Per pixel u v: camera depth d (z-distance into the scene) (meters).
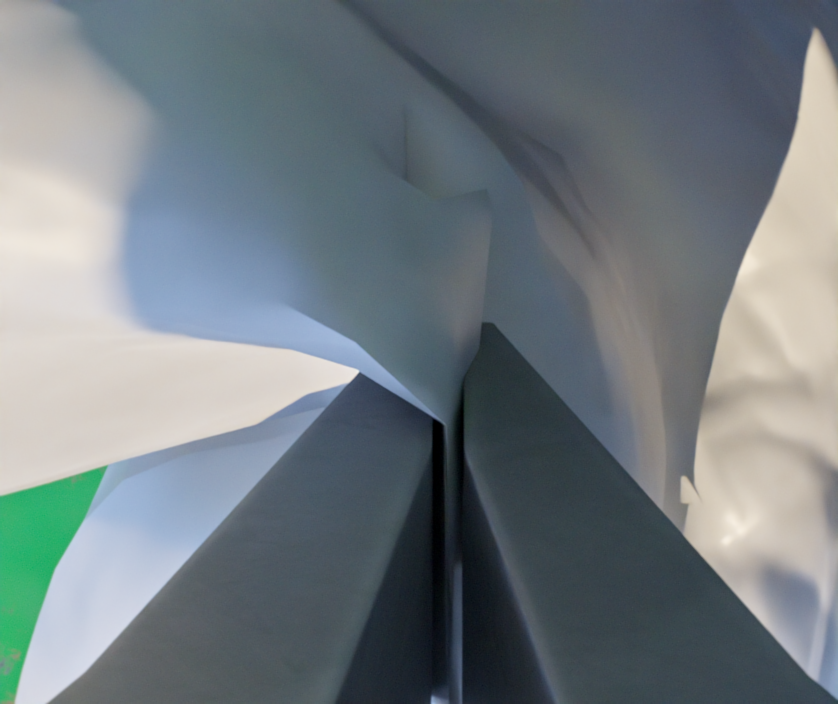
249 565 0.100
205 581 0.099
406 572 0.106
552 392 0.116
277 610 0.096
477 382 0.117
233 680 0.091
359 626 0.095
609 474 0.108
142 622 0.095
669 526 0.103
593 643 0.094
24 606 0.432
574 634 0.095
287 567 0.100
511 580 0.099
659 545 0.102
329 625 0.095
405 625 0.107
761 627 0.095
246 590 0.098
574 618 0.096
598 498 0.106
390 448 0.110
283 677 0.092
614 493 0.106
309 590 0.098
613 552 0.101
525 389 0.117
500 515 0.104
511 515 0.104
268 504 0.105
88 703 0.090
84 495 0.442
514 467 0.109
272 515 0.104
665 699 0.090
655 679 0.091
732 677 0.091
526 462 0.109
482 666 0.110
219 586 0.098
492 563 0.104
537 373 0.118
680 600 0.097
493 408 0.114
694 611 0.096
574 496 0.106
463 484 0.117
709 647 0.094
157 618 0.096
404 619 0.107
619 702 0.090
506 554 0.101
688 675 0.092
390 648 0.103
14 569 0.435
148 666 0.092
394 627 0.104
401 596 0.105
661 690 0.091
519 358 0.120
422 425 0.113
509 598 0.100
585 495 0.106
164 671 0.092
